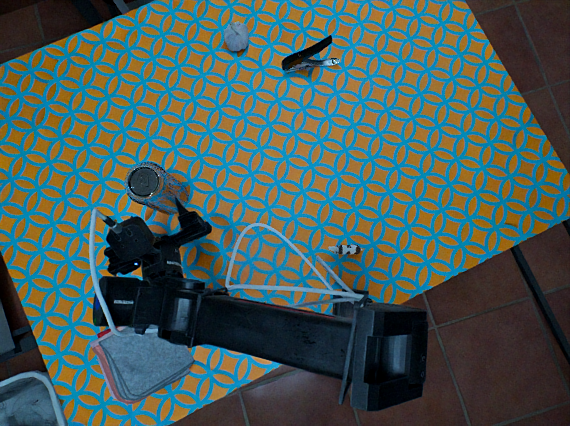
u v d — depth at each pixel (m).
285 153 0.809
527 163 0.815
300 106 0.824
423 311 0.387
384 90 0.832
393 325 0.347
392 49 0.845
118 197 0.790
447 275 0.780
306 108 0.824
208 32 0.844
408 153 0.814
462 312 1.556
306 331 0.364
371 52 0.844
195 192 0.794
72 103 0.816
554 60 1.713
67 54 0.831
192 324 0.421
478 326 1.550
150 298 0.470
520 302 1.567
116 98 0.819
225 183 0.798
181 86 0.826
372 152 0.813
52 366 0.743
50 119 0.811
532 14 1.742
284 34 0.846
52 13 1.704
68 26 1.698
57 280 0.766
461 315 1.554
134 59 0.832
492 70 0.842
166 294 0.448
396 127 0.821
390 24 0.854
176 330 0.431
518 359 1.535
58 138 0.805
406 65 0.841
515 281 1.577
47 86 0.820
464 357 1.532
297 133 0.816
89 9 1.068
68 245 0.775
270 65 0.836
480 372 1.525
